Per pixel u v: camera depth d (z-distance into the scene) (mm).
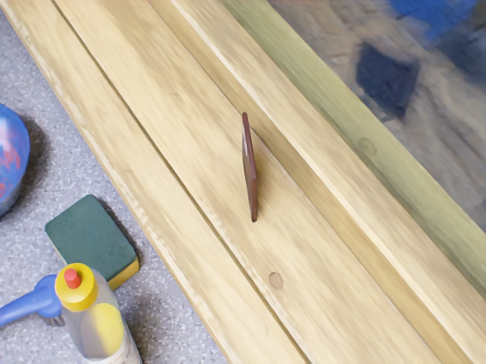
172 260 474
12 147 733
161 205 496
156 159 518
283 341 442
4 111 712
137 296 663
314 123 482
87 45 580
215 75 546
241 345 441
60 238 661
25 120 778
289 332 447
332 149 470
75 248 655
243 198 499
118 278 654
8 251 689
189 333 644
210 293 460
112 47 578
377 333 444
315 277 466
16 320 650
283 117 485
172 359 630
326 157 466
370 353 437
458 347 401
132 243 694
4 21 862
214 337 456
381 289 461
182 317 652
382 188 453
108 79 564
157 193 502
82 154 752
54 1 613
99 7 604
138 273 676
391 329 446
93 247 656
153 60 570
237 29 530
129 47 578
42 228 703
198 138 528
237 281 464
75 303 448
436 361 434
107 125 535
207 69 556
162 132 531
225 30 530
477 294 413
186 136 529
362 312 452
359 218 442
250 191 467
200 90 553
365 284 463
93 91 553
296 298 458
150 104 546
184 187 508
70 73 563
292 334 444
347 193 451
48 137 765
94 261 648
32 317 652
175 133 530
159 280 672
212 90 553
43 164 745
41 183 732
